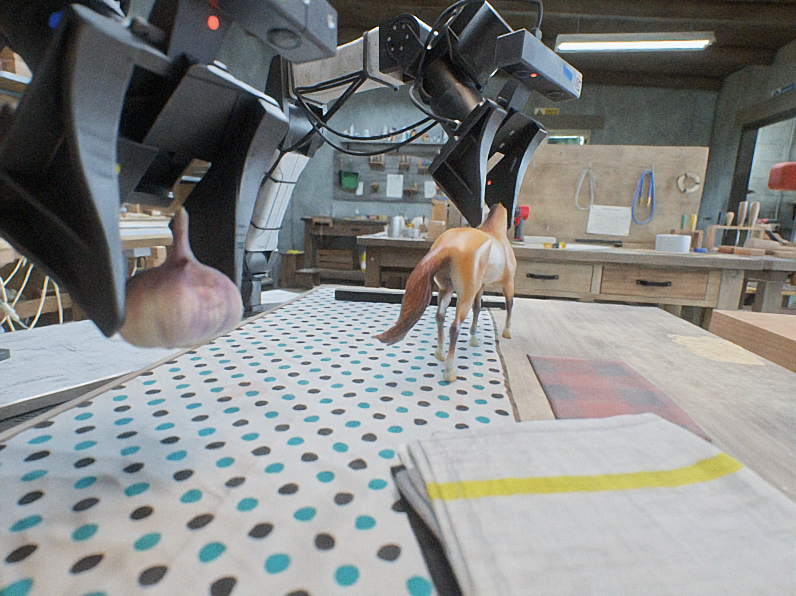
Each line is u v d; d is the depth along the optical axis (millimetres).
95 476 212
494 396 327
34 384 473
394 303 647
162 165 250
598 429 250
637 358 438
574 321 589
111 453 232
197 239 248
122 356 569
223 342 427
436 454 215
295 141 669
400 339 337
